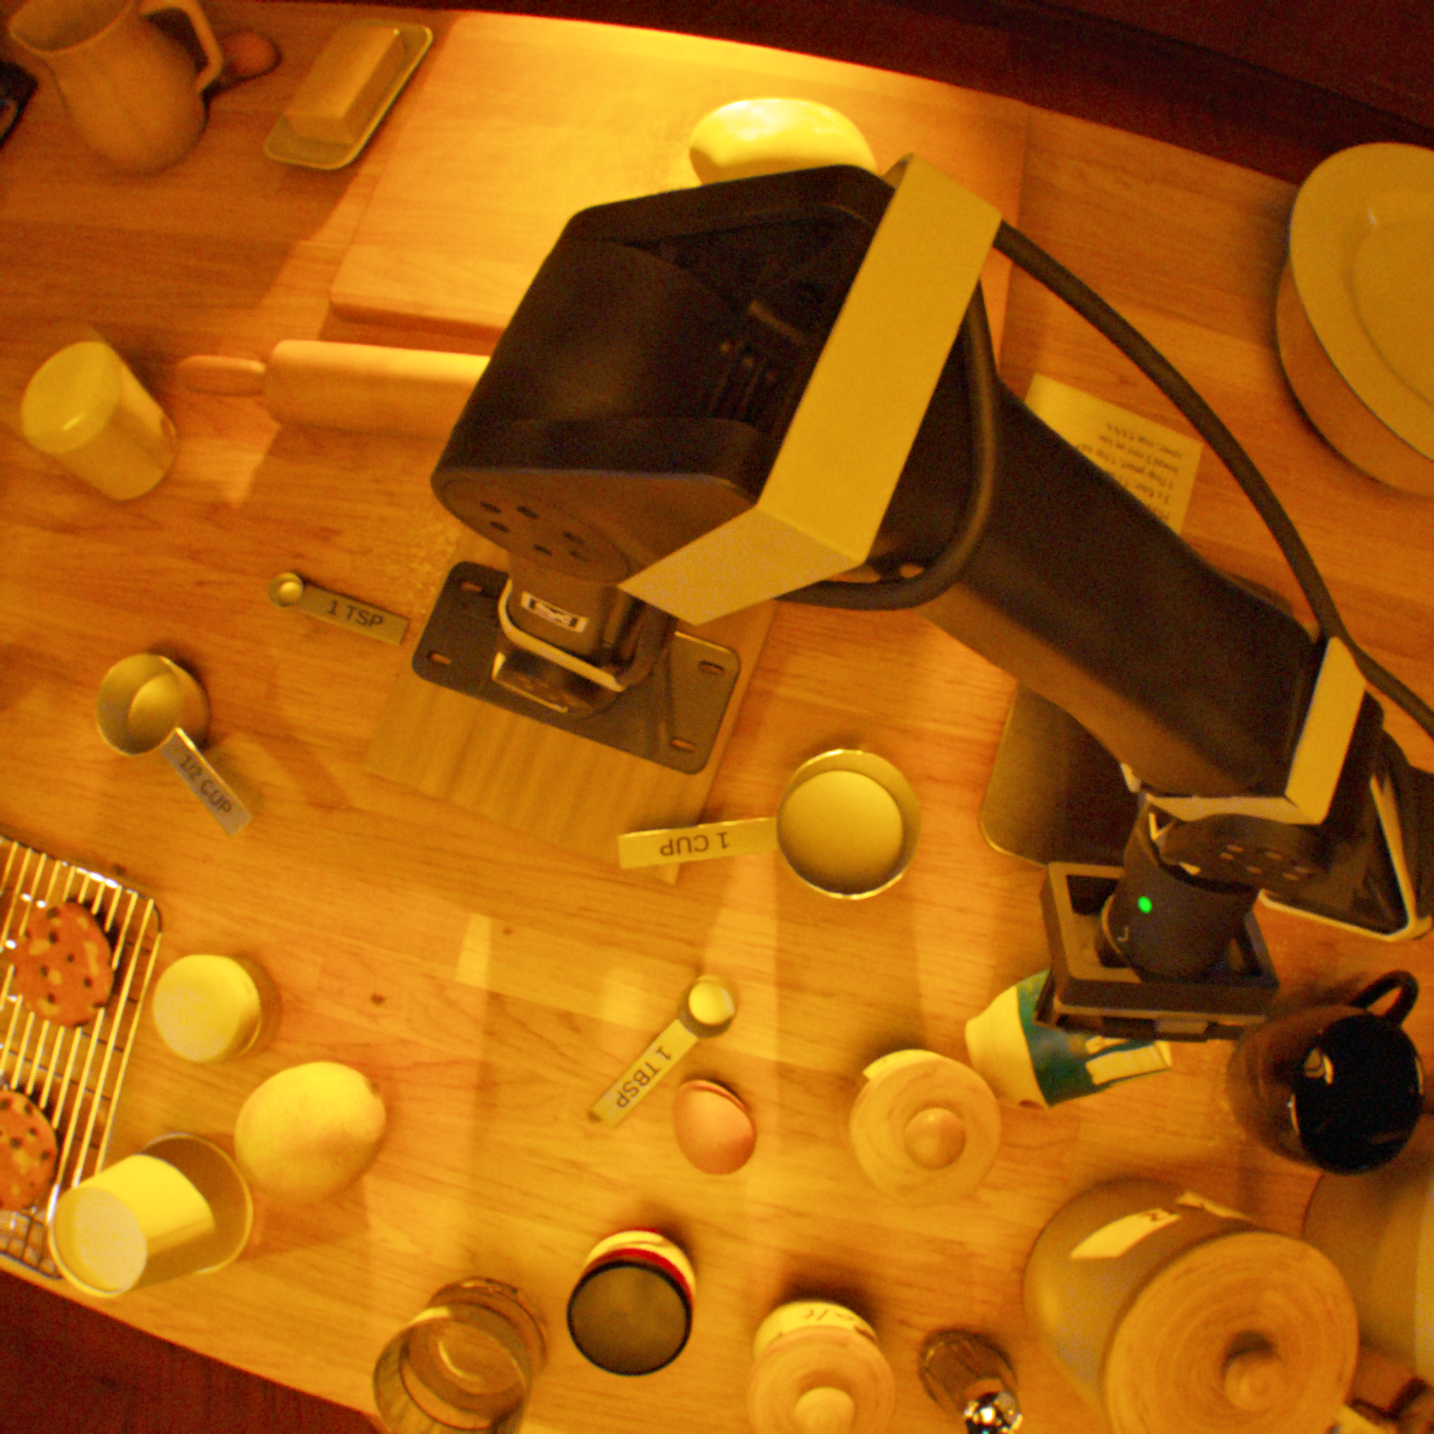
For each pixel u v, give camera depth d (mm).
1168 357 735
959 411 246
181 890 636
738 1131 577
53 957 596
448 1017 624
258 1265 584
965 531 244
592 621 432
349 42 744
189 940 629
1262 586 678
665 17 1925
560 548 291
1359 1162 531
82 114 674
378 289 709
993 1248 599
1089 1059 549
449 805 653
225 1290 579
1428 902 347
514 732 653
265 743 658
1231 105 1920
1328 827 317
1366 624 693
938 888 648
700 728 646
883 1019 630
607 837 640
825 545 222
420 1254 590
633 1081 608
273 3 806
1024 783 645
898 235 227
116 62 645
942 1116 509
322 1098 552
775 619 683
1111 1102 620
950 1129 506
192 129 746
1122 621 275
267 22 800
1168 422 723
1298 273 607
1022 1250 599
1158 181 773
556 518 269
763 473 217
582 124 745
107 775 651
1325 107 1935
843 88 758
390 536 691
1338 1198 574
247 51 750
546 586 400
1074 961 453
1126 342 256
